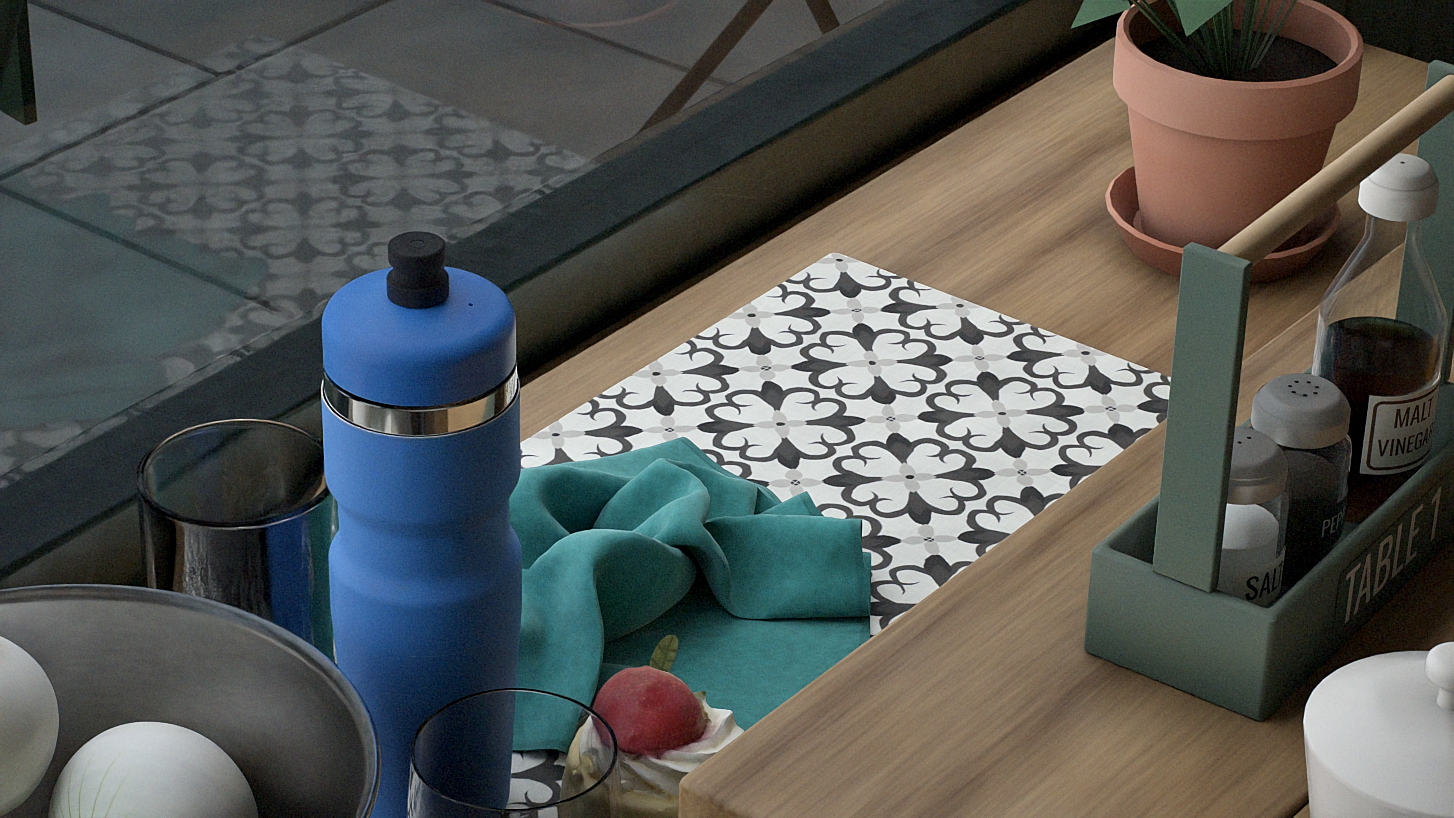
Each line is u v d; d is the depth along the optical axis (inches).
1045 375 67.60
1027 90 78.49
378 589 52.12
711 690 58.35
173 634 52.94
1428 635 51.33
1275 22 70.76
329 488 52.02
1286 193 70.21
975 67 77.41
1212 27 72.56
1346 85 69.19
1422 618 51.70
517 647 53.84
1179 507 48.63
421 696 52.91
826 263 71.29
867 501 63.59
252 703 52.56
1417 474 51.77
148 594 52.93
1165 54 71.44
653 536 60.15
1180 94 68.70
